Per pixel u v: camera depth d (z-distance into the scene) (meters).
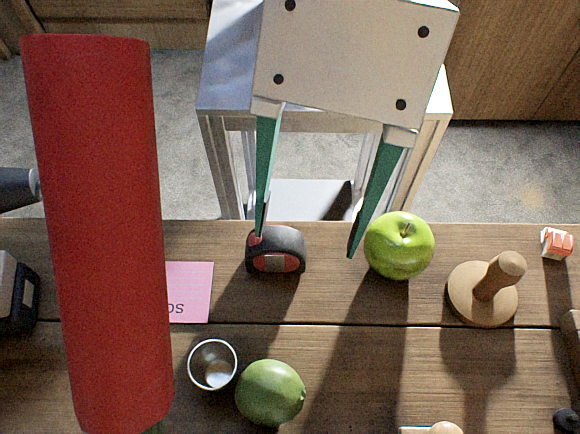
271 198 1.377
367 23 0.249
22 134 1.825
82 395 0.112
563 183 1.694
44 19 1.892
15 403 0.489
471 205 1.651
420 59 0.254
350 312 0.534
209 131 0.743
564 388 0.492
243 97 0.707
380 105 0.271
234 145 1.791
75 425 0.478
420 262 0.499
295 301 0.541
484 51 1.500
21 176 0.341
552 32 1.432
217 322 0.533
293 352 0.513
